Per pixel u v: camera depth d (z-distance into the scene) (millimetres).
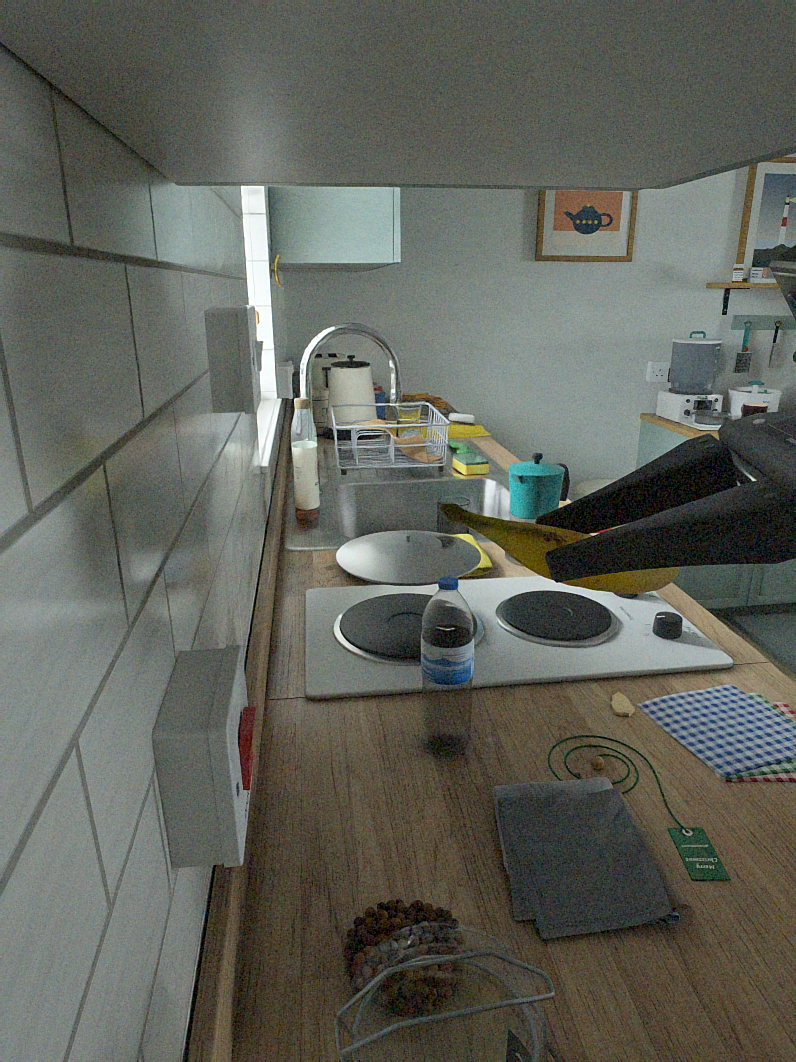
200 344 523
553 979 448
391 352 1427
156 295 375
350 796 615
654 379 2946
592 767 650
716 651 840
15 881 174
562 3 159
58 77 212
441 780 634
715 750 669
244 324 554
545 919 485
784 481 291
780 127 281
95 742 241
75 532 232
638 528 300
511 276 2763
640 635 880
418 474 1694
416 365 2835
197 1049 349
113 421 283
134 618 301
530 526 328
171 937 337
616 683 788
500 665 812
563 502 1455
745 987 441
